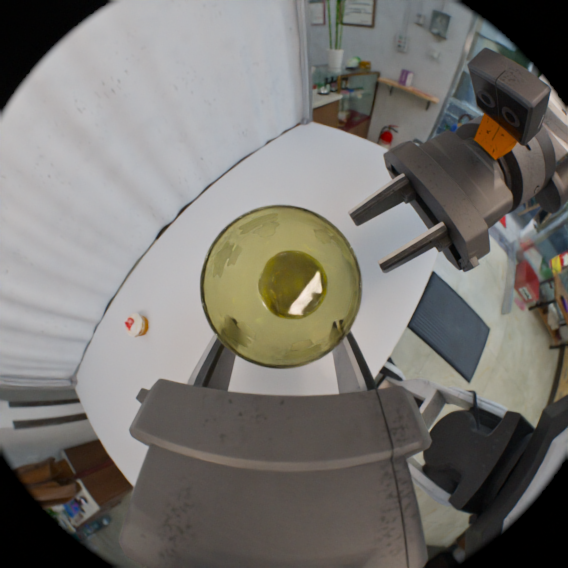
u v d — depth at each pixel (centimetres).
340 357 9.5
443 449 13.0
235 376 35.4
